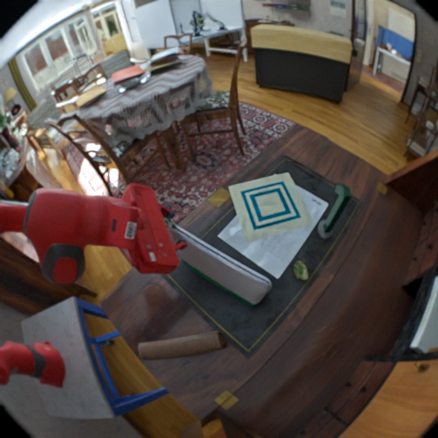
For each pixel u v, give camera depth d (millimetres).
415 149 1637
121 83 1251
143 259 347
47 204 238
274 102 2398
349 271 541
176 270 603
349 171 720
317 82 2191
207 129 2199
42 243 250
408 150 1677
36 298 916
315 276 550
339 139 1960
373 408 204
